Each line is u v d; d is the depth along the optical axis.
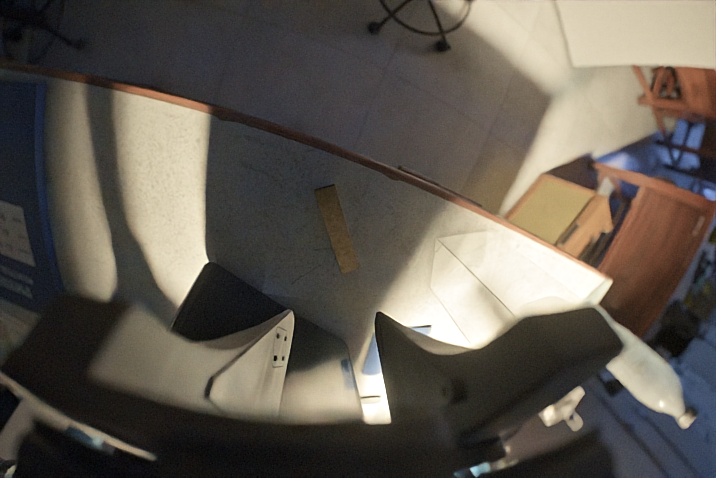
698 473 0.665
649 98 1.114
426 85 0.971
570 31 0.896
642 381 2.086
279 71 0.830
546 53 0.987
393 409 0.097
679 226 0.802
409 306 0.273
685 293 0.938
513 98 1.070
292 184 0.189
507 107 1.085
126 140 0.140
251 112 0.873
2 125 0.083
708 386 3.032
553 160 1.285
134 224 0.168
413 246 0.239
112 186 0.150
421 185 0.214
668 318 0.797
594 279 0.370
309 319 0.250
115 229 0.164
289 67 0.832
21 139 0.097
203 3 0.635
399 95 0.970
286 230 0.204
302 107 0.912
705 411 1.732
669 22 0.428
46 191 0.129
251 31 0.736
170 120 0.145
